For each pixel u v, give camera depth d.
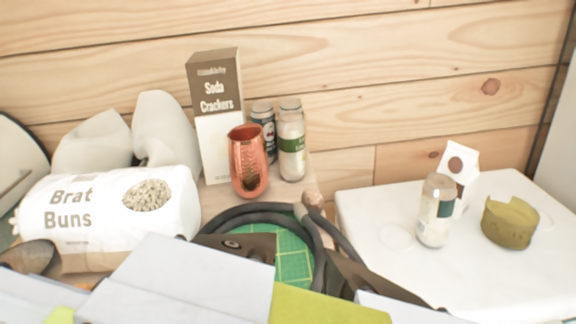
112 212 0.411
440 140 0.838
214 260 0.080
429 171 0.877
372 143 0.825
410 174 0.876
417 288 0.511
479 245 0.576
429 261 0.556
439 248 0.579
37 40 0.658
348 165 0.848
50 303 0.068
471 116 0.815
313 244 0.441
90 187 0.432
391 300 0.084
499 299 0.480
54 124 0.740
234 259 0.083
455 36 0.724
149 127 0.571
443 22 0.709
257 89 0.741
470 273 0.526
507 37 0.735
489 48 0.743
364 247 0.599
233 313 0.066
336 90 0.761
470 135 0.840
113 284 0.064
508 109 0.815
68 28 0.653
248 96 0.746
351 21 0.693
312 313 0.056
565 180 0.732
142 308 0.060
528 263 0.531
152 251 0.077
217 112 0.591
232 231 0.518
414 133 0.823
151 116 0.598
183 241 0.084
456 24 0.713
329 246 0.474
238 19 0.673
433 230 0.556
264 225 0.524
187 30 0.674
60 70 0.687
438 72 0.758
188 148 0.611
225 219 0.507
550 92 0.685
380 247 0.595
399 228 0.634
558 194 0.754
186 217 0.451
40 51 0.684
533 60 0.764
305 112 0.774
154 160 0.529
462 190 0.604
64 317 0.065
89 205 0.415
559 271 0.510
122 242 0.423
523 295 0.481
